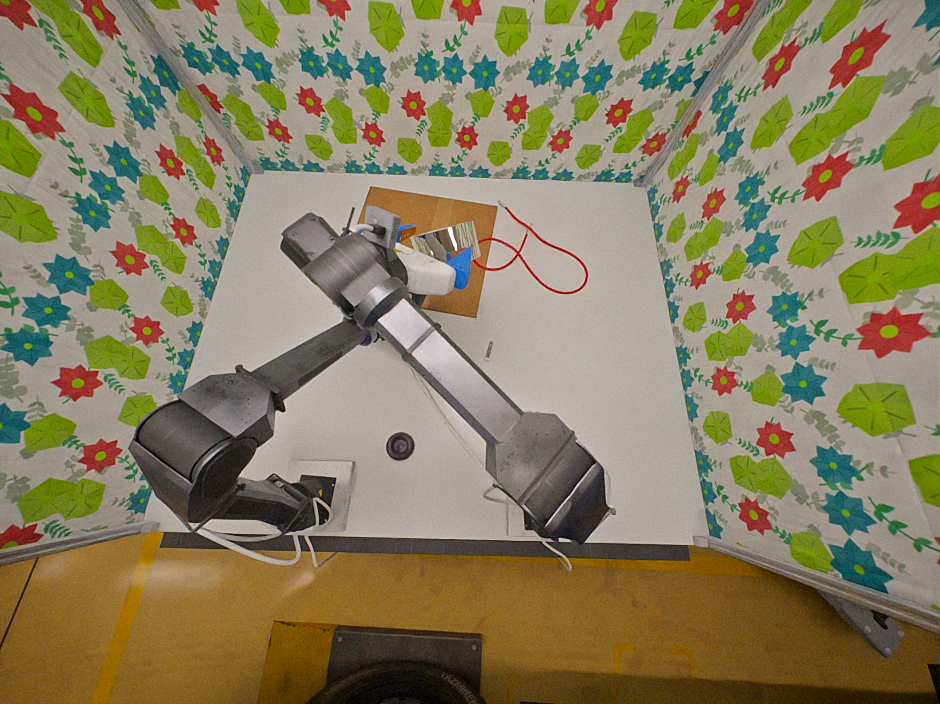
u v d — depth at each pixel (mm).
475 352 765
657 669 1177
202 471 273
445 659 1140
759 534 542
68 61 506
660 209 858
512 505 646
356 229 292
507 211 897
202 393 306
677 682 1167
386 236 332
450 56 652
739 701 1153
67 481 520
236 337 767
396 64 668
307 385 734
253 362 749
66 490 519
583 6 575
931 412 345
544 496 268
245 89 722
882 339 387
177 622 1197
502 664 1174
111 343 578
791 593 1259
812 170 474
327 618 1209
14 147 449
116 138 576
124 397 602
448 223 877
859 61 419
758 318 556
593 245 866
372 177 927
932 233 348
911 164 366
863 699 1160
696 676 1173
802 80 492
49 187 488
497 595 1241
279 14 596
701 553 1297
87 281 539
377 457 688
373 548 637
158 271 660
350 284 253
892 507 374
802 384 479
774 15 542
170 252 685
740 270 596
